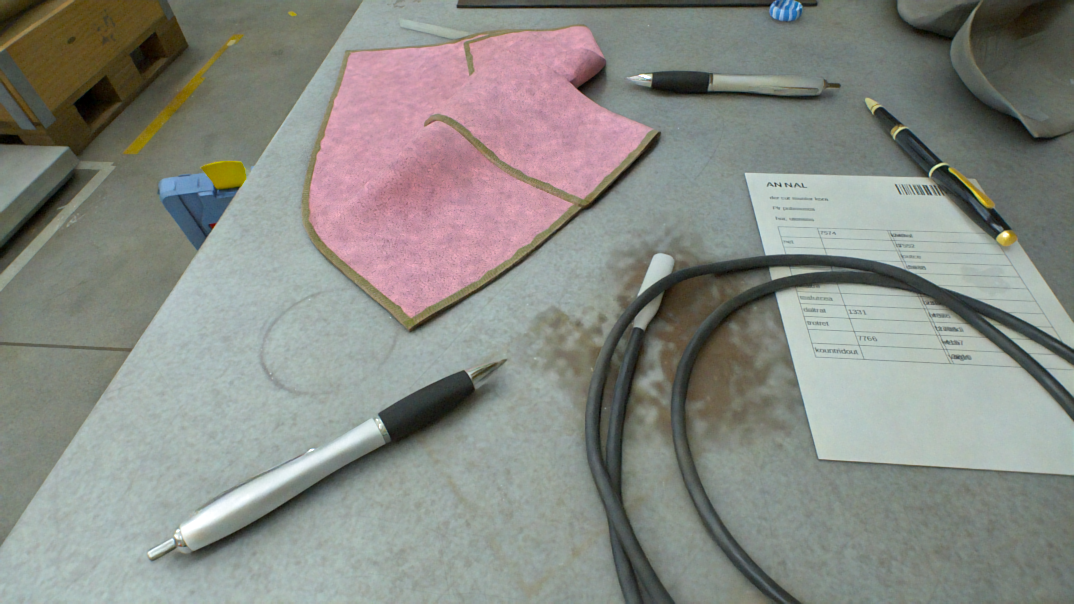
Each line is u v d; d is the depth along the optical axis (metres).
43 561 0.203
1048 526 0.204
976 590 0.191
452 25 0.477
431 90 0.404
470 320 0.270
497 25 0.475
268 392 0.247
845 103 0.386
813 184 0.330
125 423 0.238
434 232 0.308
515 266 0.293
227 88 2.139
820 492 0.213
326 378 0.251
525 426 0.234
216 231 0.315
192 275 0.294
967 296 0.265
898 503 0.210
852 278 0.276
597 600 0.191
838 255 0.292
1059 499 0.210
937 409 0.234
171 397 0.246
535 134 0.359
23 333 1.392
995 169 0.336
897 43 0.440
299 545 0.205
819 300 0.273
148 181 1.777
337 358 0.258
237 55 2.309
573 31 0.440
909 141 0.343
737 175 0.338
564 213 0.315
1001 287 0.276
